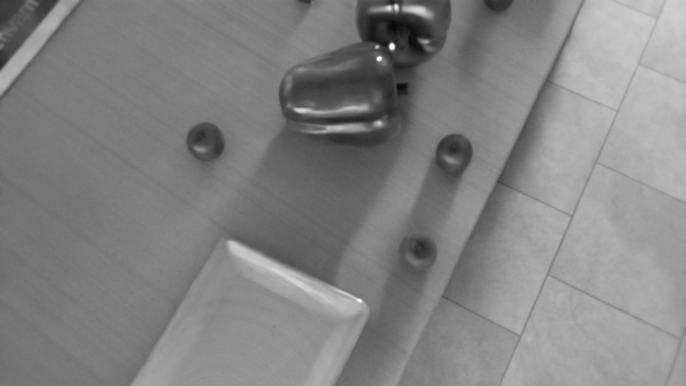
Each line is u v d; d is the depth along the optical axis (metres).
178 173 0.542
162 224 0.526
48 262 0.515
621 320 1.412
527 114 0.562
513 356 1.386
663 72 1.637
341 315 0.490
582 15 1.701
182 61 0.582
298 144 0.551
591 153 1.557
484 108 0.563
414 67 0.578
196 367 0.479
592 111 1.598
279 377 0.476
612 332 1.403
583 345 1.393
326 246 0.519
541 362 1.381
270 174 0.542
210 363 0.480
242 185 0.538
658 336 1.399
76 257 0.516
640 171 1.539
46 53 0.586
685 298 1.429
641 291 1.435
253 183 0.539
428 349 1.392
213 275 0.497
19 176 0.542
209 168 0.544
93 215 0.529
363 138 0.507
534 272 1.452
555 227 1.490
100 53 0.585
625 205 1.508
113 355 0.489
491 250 1.471
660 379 1.367
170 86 0.573
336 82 0.488
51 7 0.600
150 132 0.556
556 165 1.546
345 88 0.486
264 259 0.496
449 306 1.425
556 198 1.516
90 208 0.531
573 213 1.502
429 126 0.557
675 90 1.618
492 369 1.376
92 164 0.546
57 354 0.489
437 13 0.517
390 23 0.535
